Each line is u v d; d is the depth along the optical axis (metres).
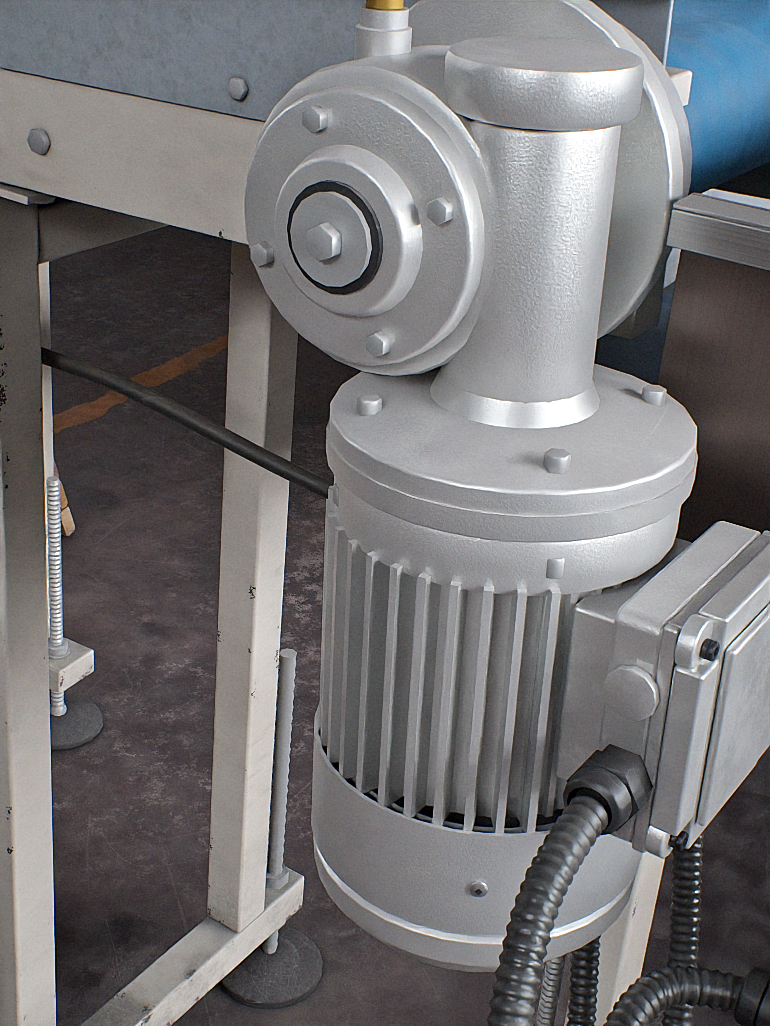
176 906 1.636
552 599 0.526
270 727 1.366
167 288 3.315
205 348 3.030
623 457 0.530
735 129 0.703
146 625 2.119
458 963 0.598
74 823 1.741
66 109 0.827
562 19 0.571
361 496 0.538
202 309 3.220
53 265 3.383
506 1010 0.477
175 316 3.171
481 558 0.523
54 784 1.799
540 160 0.499
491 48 0.511
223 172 0.782
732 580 0.534
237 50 0.747
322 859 0.631
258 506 1.236
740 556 0.557
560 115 0.488
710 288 0.582
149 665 2.033
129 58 0.787
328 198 0.518
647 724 0.527
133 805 1.777
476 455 0.523
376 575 0.548
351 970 1.574
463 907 0.583
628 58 0.505
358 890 0.604
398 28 0.535
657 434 0.549
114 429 2.667
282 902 1.500
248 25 0.739
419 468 0.518
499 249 0.515
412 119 0.506
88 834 1.726
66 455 2.562
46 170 0.851
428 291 0.525
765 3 0.808
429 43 0.605
